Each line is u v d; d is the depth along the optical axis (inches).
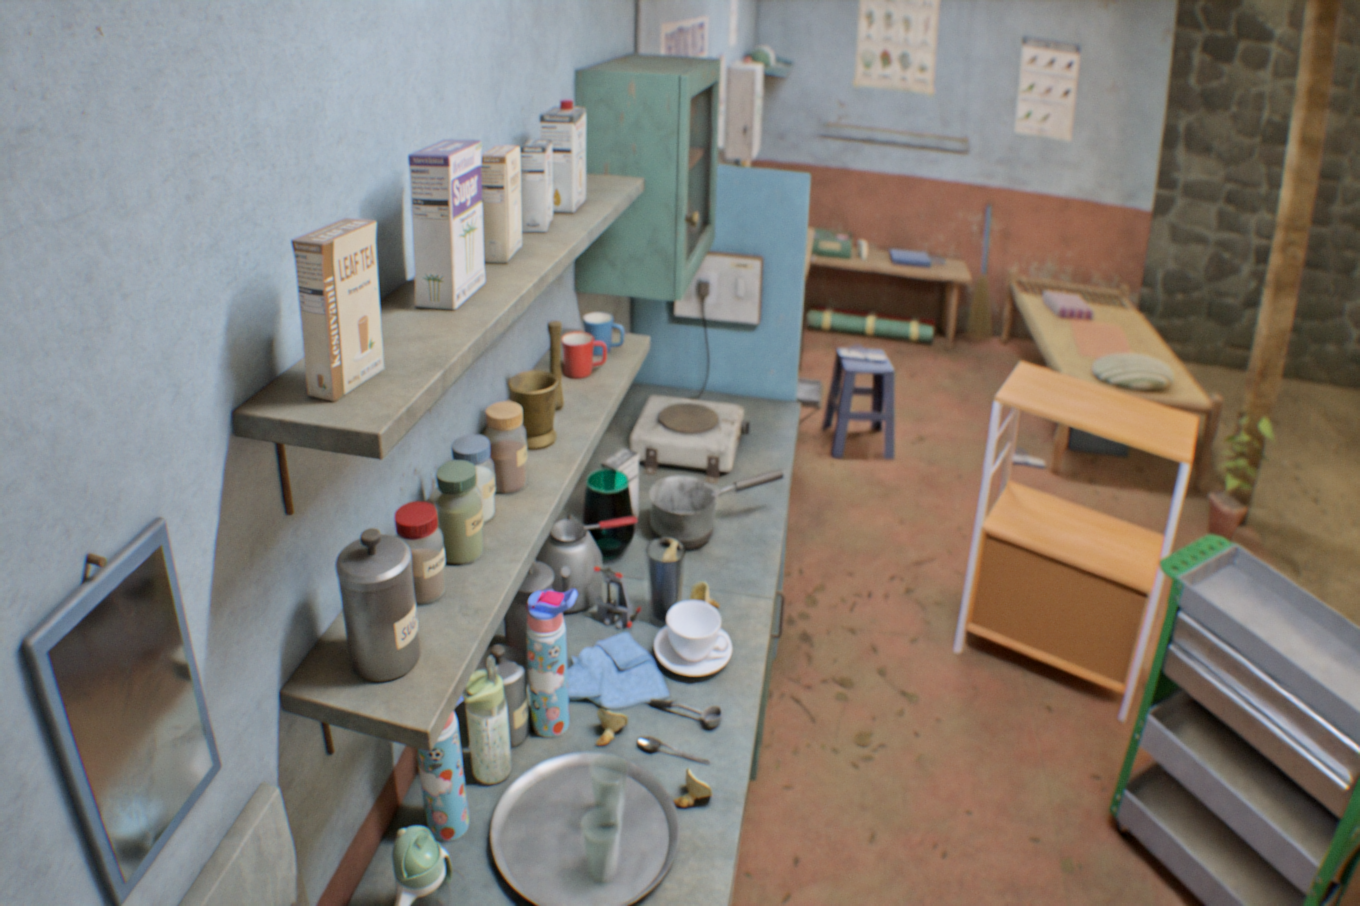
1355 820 67.62
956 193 237.81
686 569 80.46
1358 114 206.61
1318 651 78.53
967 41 223.95
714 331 111.85
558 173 65.63
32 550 24.74
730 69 182.52
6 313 23.00
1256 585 88.99
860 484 171.42
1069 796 103.59
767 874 94.37
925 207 240.73
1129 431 107.58
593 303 94.76
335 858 46.73
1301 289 226.18
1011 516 123.37
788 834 99.33
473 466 50.80
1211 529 157.11
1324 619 81.61
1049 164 230.14
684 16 130.98
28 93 22.75
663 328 112.94
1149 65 215.80
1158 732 89.87
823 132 239.28
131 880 28.98
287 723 41.53
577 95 80.83
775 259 107.46
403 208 50.23
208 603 34.83
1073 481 175.44
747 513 89.20
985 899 90.98
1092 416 111.03
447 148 46.06
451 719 50.94
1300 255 142.75
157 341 30.58
